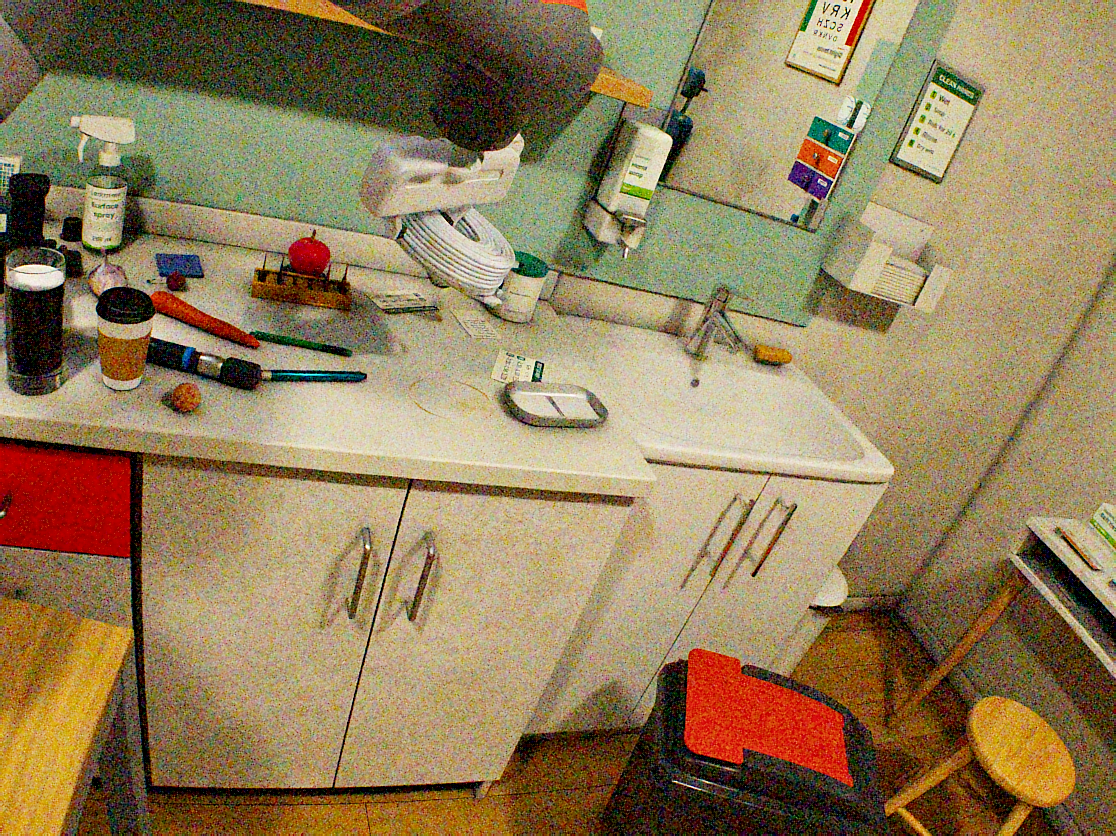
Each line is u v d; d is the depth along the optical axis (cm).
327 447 85.7
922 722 208.7
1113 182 174.9
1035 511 211.2
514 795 150.4
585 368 126.0
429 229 85.5
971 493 231.7
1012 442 221.5
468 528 101.4
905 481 216.1
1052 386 210.1
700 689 123.7
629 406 150.3
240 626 99.5
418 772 131.8
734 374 155.7
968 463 221.8
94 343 86.1
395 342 112.0
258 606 98.4
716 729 116.8
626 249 130.4
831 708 130.0
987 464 225.6
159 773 112.7
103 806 115.7
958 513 235.7
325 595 100.8
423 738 126.0
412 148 76.6
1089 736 182.3
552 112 71.4
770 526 137.2
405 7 54.2
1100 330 196.3
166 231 116.3
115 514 83.7
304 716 114.0
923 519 230.7
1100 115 161.0
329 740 119.2
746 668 130.7
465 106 72.5
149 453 80.9
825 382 182.9
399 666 113.4
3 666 56.1
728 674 128.2
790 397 161.2
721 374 154.6
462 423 99.5
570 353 129.0
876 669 223.7
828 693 207.8
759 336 168.6
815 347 175.5
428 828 137.6
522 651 119.7
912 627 246.7
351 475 91.0
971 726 144.6
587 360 133.9
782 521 131.2
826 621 186.6
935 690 223.5
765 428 163.2
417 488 95.1
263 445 82.7
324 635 105.0
